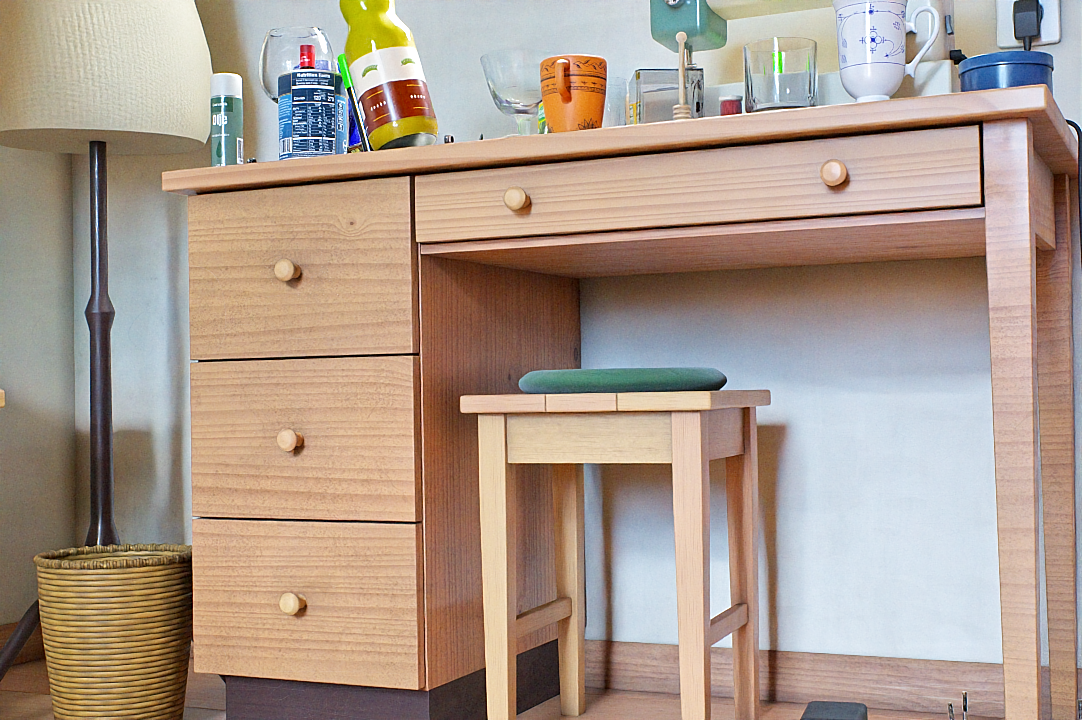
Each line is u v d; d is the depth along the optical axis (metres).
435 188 1.758
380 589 1.779
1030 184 1.485
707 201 1.614
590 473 2.230
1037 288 1.901
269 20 2.489
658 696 2.139
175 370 2.562
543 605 1.952
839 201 1.553
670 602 2.173
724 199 1.606
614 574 2.211
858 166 1.545
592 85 1.695
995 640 1.978
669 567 2.175
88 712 1.887
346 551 1.800
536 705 2.091
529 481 2.054
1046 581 1.896
